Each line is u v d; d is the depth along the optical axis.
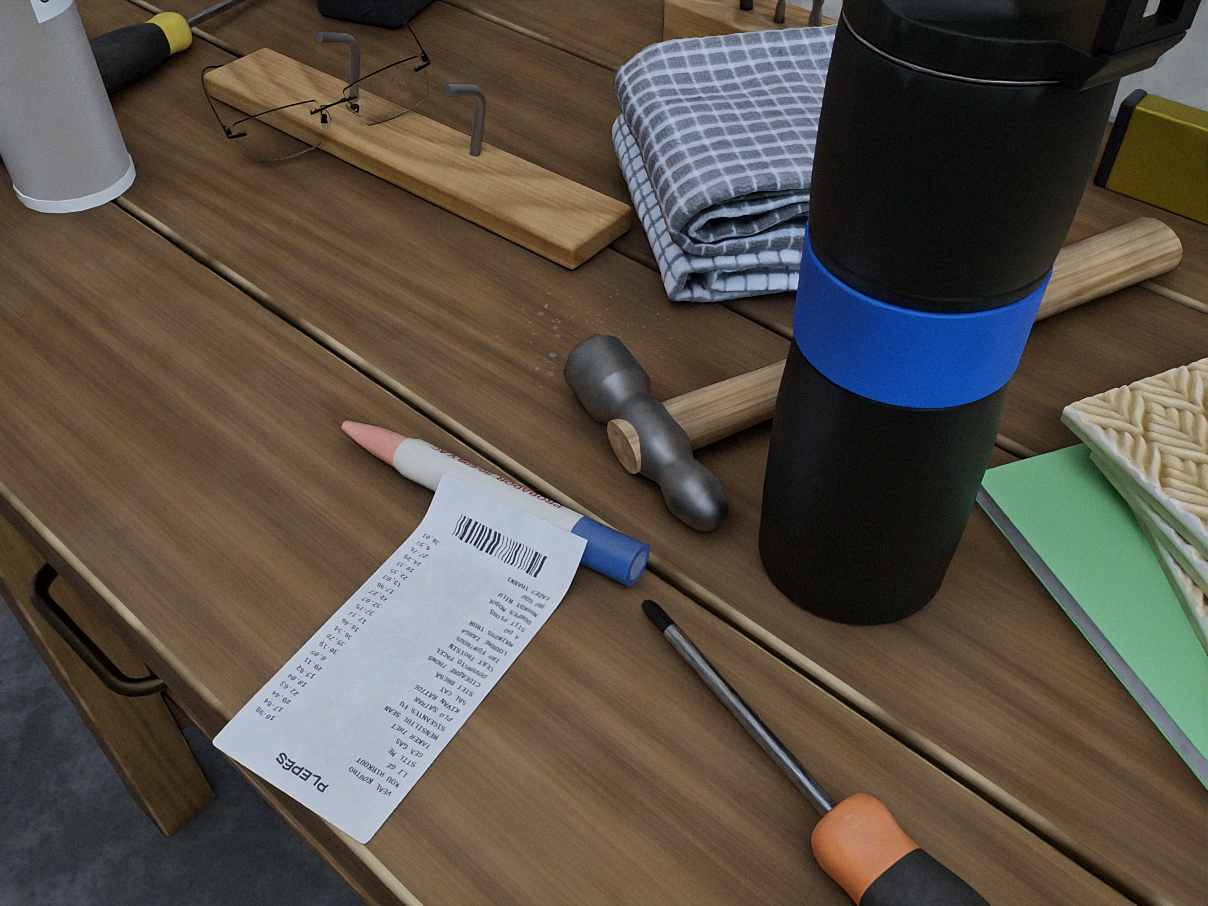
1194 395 0.429
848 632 0.394
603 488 0.445
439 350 0.507
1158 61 0.627
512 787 0.352
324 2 0.752
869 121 0.268
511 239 0.566
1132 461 0.405
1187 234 0.572
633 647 0.390
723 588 0.409
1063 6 0.251
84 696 1.064
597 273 0.550
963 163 0.261
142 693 0.498
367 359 0.503
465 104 0.675
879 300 0.299
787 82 0.550
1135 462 0.404
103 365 0.501
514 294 0.538
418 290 0.540
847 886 0.316
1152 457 0.405
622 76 0.569
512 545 0.417
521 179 0.583
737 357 0.503
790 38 0.571
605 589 0.409
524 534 0.415
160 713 1.159
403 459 0.438
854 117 0.272
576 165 0.623
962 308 0.292
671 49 0.563
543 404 0.481
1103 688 0.377
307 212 0.590
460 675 0.381
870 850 0.313
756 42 0.569
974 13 0.248
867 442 0.332
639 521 0.432
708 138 0.510
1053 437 0.465
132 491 0.445
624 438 0.437
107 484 0.448
